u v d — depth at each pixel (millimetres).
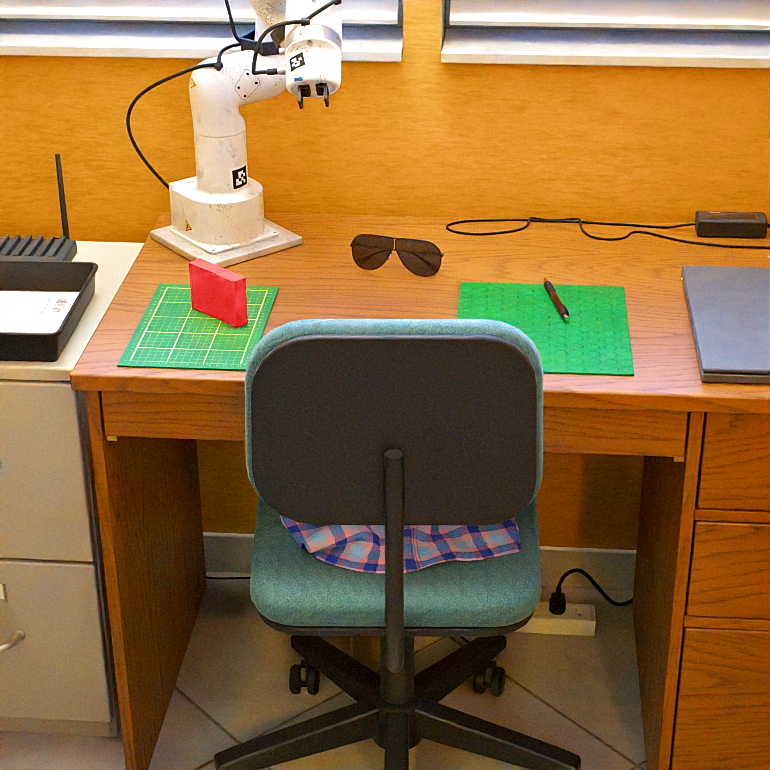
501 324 1898
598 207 2622
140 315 2274
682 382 2078
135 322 2253
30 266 2479
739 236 2511
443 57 2505
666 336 2201
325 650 2606
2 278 2489
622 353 2148
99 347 2183
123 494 2301
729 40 2544
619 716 2633
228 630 2851
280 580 2171
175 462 2654
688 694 2288
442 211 2649
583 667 2749
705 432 2089
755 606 2208
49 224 2722
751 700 2283
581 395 2061
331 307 2293
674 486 2245
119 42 2560
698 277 2325
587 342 2179
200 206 2432
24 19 2677
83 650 2492
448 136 2588
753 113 2526
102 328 2237
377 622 2142
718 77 2504
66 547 2403
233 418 2140
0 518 2389
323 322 1901
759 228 2502
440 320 1903
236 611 2903
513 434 1937
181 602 2742
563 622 2817
